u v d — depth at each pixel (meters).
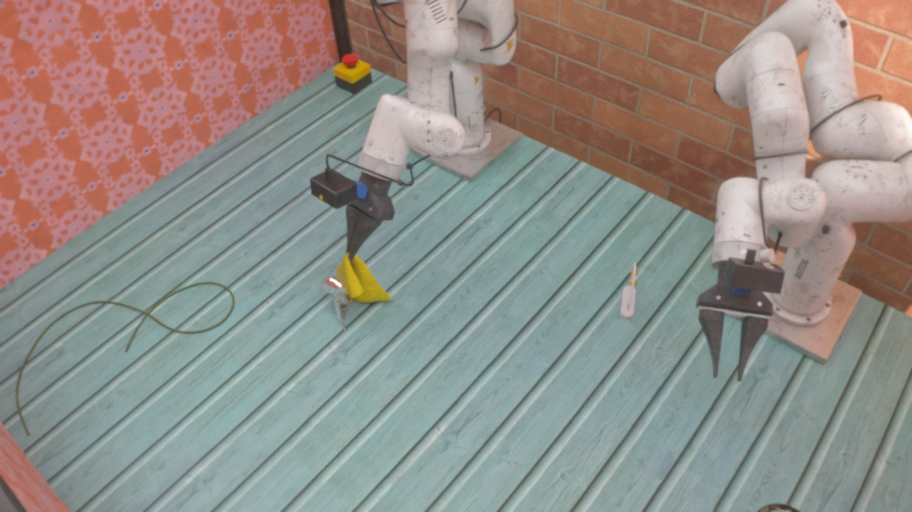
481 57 1.375
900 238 1.341
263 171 1.594
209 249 1.435
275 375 1.221
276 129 1.698
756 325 0.973
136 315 1.326
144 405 1.189
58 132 1.344
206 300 1.343
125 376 1.232
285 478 1.090
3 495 0.467
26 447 1.139
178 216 1.508
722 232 1.008
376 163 1.157
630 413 1.139
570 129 1.781
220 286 1.366
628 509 1.031
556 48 1.648
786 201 0.971
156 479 1.095
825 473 1.048
